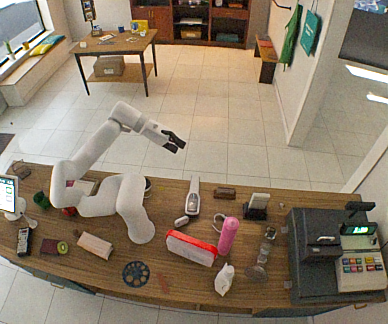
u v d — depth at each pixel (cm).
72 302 160.7
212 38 443.4
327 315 126.6
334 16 153.1
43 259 96.8
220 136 279.7
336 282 80.1
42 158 259.1
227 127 289.9
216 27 440.5
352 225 86.2
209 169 248.3
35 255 97.7
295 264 89.1
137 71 334.6
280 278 93.0
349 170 245.3
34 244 101.4
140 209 86.3
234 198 118.3
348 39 405.7
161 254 101.3
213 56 414.8
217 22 432.2
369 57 421.7
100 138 85.1
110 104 322.8
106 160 256.7
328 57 181.3
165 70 381.2
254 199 103.8
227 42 431.4
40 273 131.6
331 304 83.1
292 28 232.2
